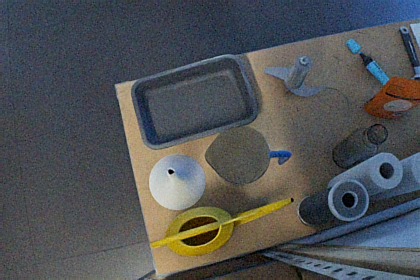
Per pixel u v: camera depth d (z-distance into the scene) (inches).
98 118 72.08
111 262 65.15
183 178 31.08
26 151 70.62
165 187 31.39
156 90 35.15
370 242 22.07
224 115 34.55
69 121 72.03
